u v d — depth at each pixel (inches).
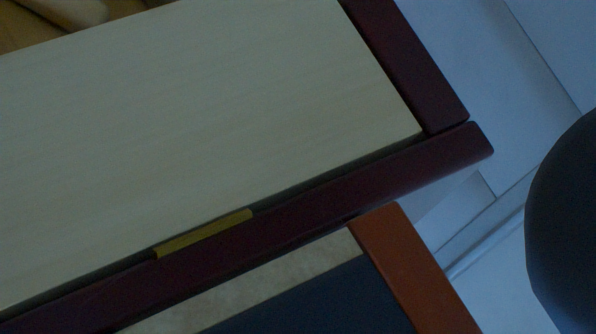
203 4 34.19
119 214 30.60
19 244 29.27
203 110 32.79
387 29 36.30
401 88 35.66
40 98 31.06
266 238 31.85
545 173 5.53
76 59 31.92
